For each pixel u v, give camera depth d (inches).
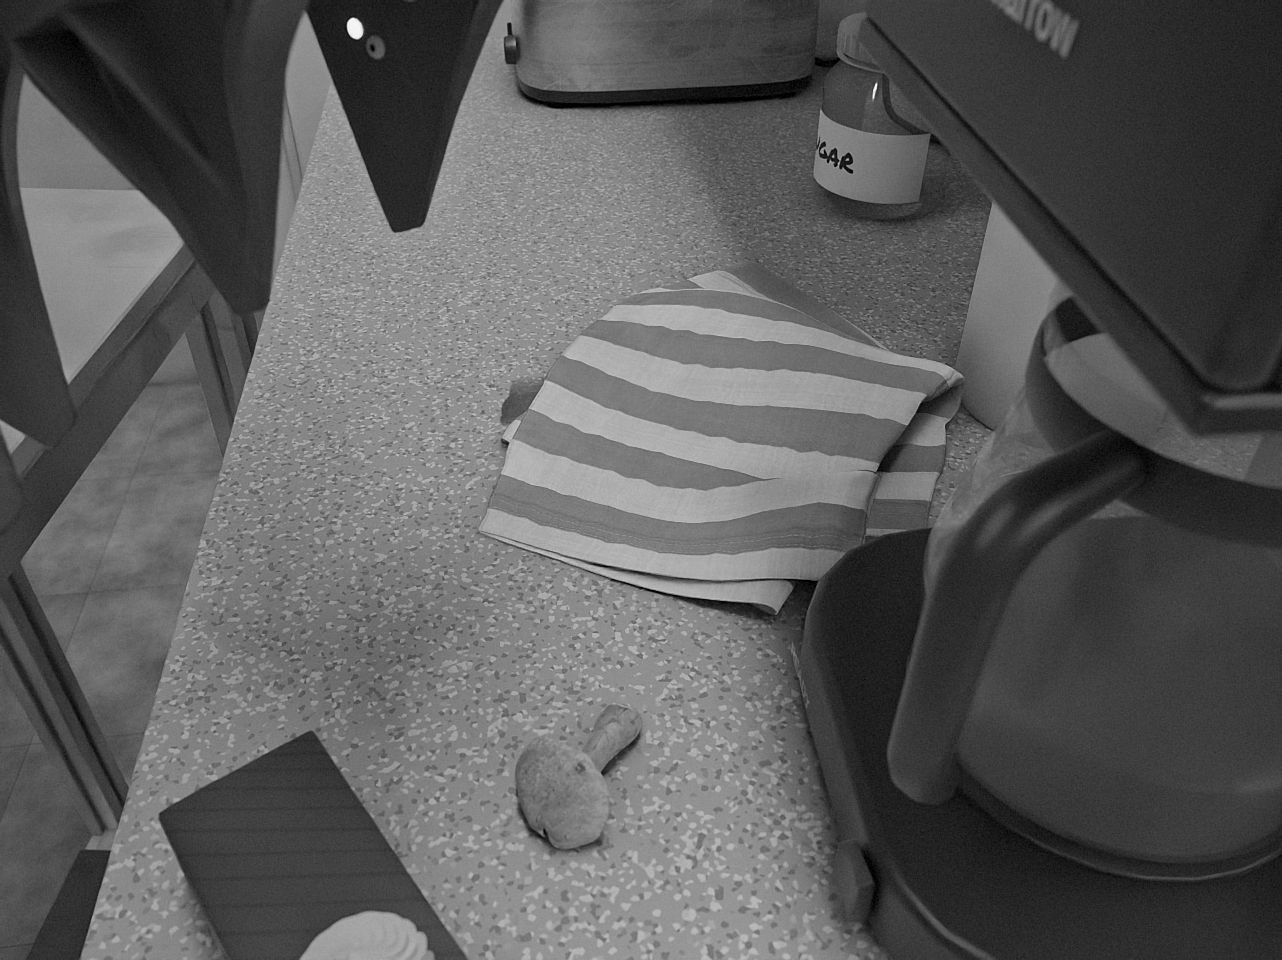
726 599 17.71
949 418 21.83
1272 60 5.46
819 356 21.58
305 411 22.36
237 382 32.85
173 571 69.95
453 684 16.62
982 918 12.01
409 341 24.59
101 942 13.31
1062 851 12.57
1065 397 10.66
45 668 41.91
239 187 9.85
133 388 25.87
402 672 16.80
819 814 14.86
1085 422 10.42
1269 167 5.53
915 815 13.05
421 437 21.68
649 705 16.34
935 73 10.05
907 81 10.81
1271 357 6.00
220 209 10.14
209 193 10.08
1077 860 12.50
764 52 36.28
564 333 24.95
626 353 22.99
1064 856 12.55
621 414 21.85
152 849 14.33
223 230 10.28
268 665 16.89
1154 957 11.68
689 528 19.18
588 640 17.38
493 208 30.28
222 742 15.71
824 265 27.77
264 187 9.68
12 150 11.28
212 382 32.87
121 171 10.04
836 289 26.76
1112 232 7.08
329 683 16.61
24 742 59.14
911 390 20.38
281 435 21.69
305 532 19.37
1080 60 7.38
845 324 25.18
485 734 15.88
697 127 35.39
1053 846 12.62
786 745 15.78
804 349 21.86
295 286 26.58
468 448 21.41
